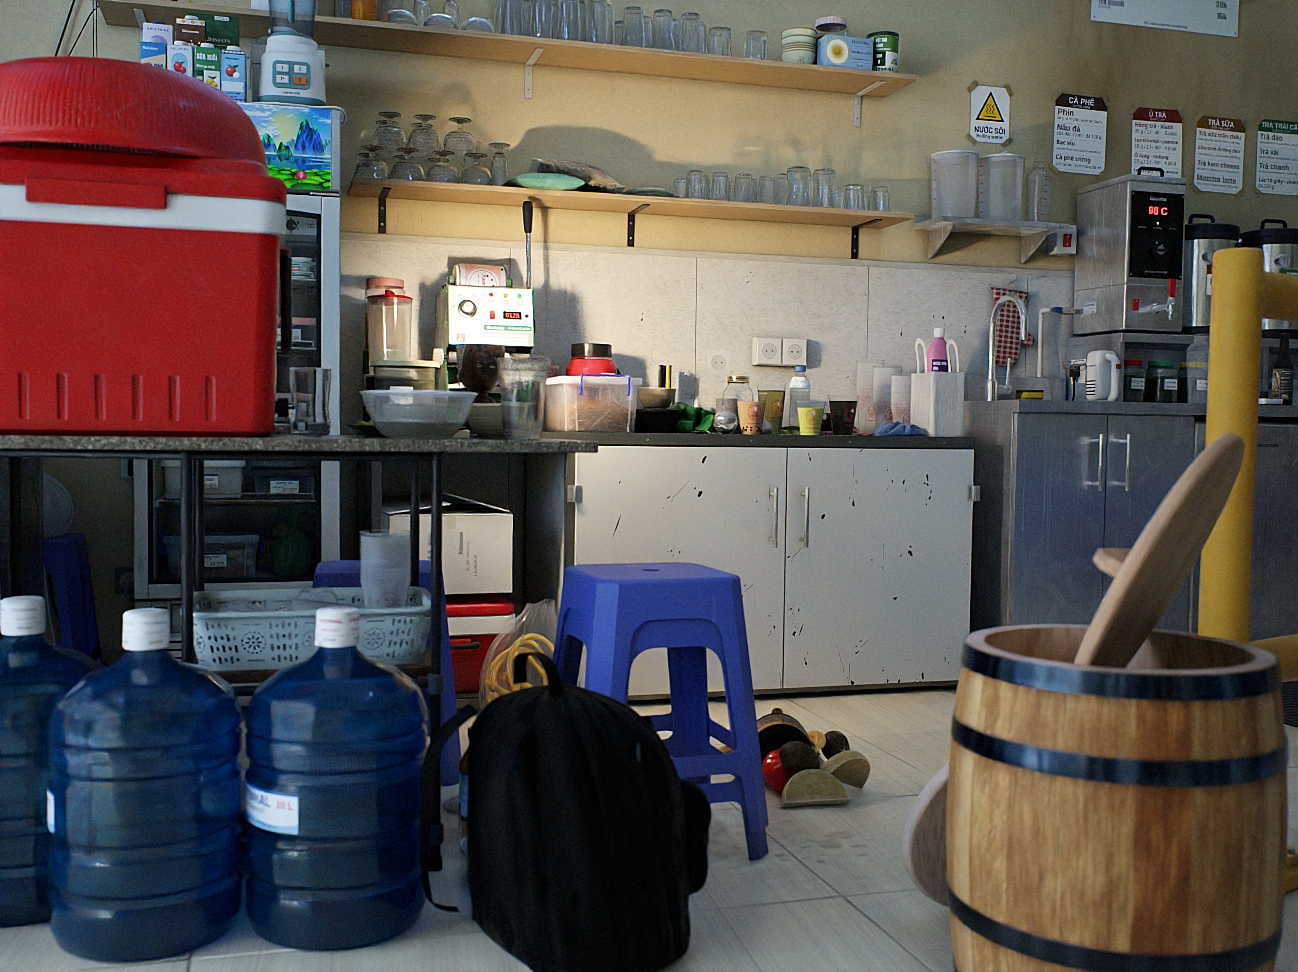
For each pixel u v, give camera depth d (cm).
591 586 227.3
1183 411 390.0
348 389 388.8
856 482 368.0
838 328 432.4
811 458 363.7
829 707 355.9
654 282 413.8
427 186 370.9
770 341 421.4
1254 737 155.4
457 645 342.8
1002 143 447.0
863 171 433.4
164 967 180.6
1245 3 472.3
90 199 187.2
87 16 364.8
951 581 378.1
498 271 375.8
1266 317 221.9
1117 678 153.9
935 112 439.7
